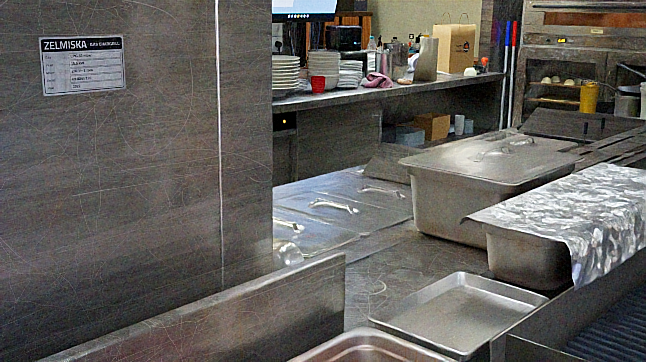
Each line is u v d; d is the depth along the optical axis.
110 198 0.768
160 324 0.728
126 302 0.807
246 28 0.869
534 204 1.210
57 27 0.692
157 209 0.817
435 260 1.337
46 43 0.687
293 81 3.439
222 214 0.892
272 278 0.844
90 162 0.743
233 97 0.872
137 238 0.803
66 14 0.697
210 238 0.884
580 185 1.340
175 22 0.791
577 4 5.377
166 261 0.839
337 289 0.936
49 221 0.721
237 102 0.878
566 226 1.090
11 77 0.668
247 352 0.829
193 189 0.850
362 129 3.753
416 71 4.196
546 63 6.107
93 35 0.721
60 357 0.656
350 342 0.895
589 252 1.050
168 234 0.834
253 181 0.922
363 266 1.301
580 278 1.031
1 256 0.690
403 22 9.324
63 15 0.695
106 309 0.789
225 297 0.791
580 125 2.467
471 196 1.370
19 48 0.669
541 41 5.641
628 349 0.976
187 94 0.820
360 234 1.470
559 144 1.886
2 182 0.679
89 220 0.754
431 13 9.024
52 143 0.709
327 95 3.553
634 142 1.946
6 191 0.683
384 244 1.414
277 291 0.850
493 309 1.032
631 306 1.107
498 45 6.034
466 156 1.489
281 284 0.853
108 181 0.763
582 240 1.044
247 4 0.863
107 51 0.735
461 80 4.361
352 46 4.177
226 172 0.885
